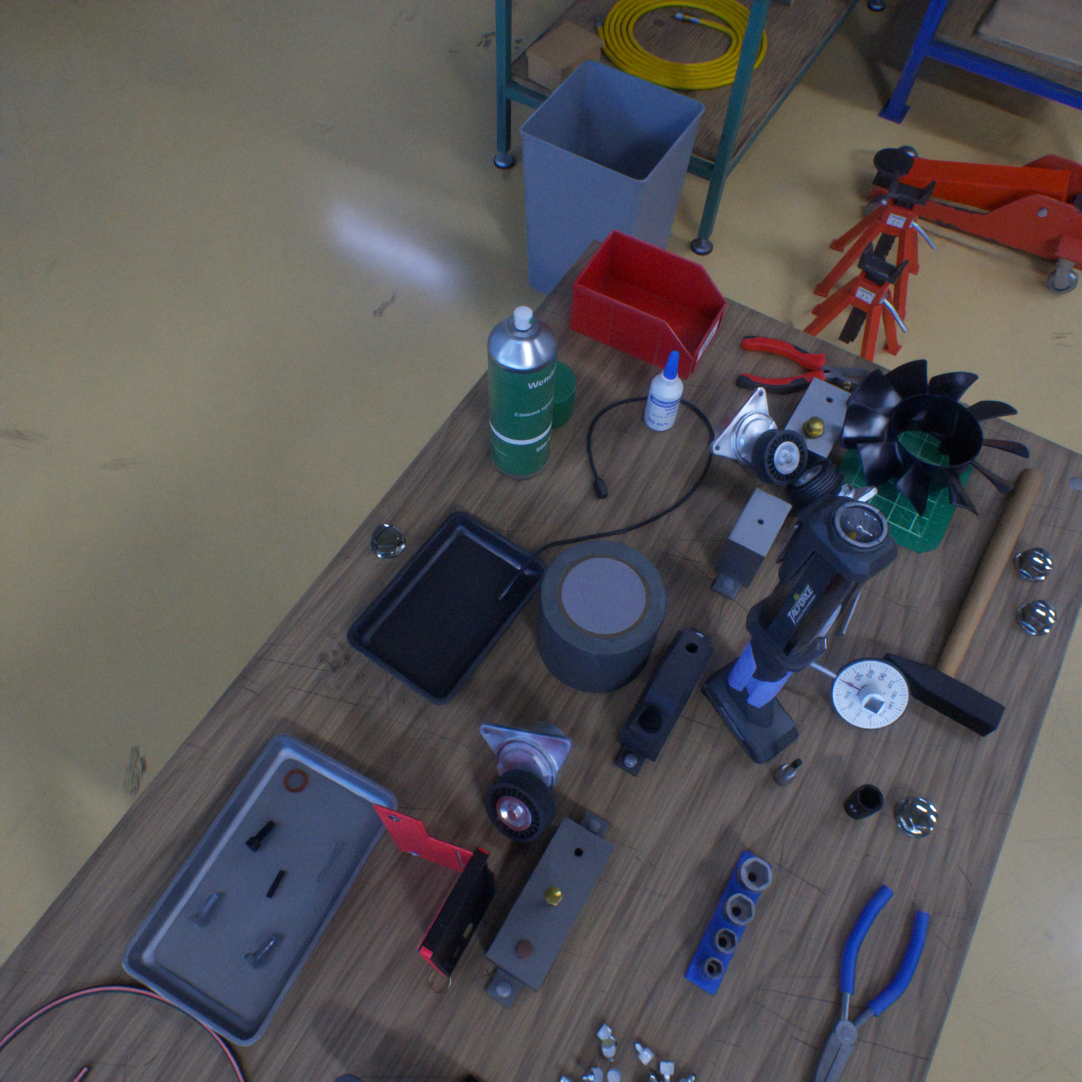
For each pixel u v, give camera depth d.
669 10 2.456
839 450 1.025
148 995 0.733
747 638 0.909
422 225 2.386
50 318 2.192
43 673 1.755
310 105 2.611
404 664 0.882
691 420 1.040
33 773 1.662
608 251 1.095
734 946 0.739
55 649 1.780
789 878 0.798
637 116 2.062
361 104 2.620
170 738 1.701
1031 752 0.861
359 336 2.194
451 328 2.216
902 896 0.793
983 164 2.353
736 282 2.321
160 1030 0.726
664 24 2.424
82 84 2.626
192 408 2.074
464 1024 0.735
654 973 0.757
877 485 0.964
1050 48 2.419
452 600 0.917
